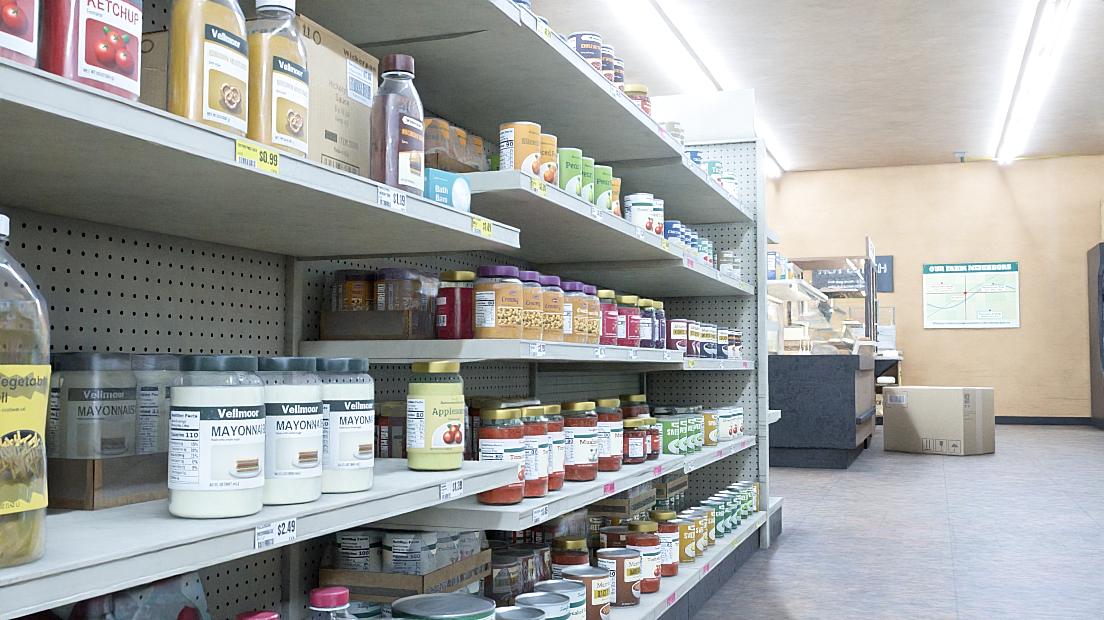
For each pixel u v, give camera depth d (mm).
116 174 1089
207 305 1694
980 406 8411
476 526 1771
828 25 7939
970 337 13063
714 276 3336
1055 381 12720
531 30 1839
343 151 1454
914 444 8530
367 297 1946
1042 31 7737
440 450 1582
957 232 13173
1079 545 4074
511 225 2237
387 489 1354
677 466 2818
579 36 2305
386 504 1326
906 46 8449
